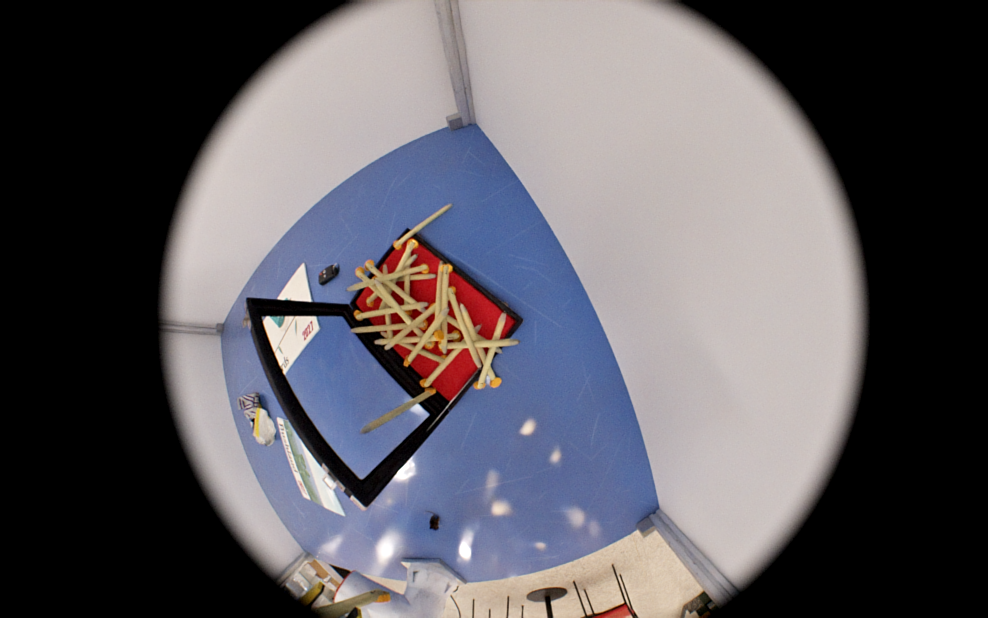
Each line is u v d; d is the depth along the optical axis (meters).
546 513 0.283
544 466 0.298
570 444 0.303
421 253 0.324
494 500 0.287
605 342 0.325
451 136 0.382
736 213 0.062
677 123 0.062
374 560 0.234
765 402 0.065
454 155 0.372
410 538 0.262
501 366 0.319
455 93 0.288
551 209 0.307
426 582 0.183
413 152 0.376
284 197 0.263
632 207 0.148
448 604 0.666
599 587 0.730
